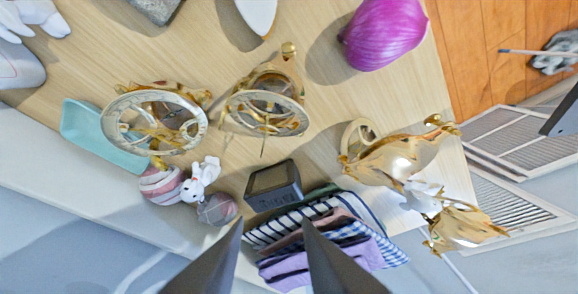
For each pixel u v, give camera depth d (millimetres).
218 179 291
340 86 197
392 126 227
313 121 224
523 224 718
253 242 352
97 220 219
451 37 861
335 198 250
